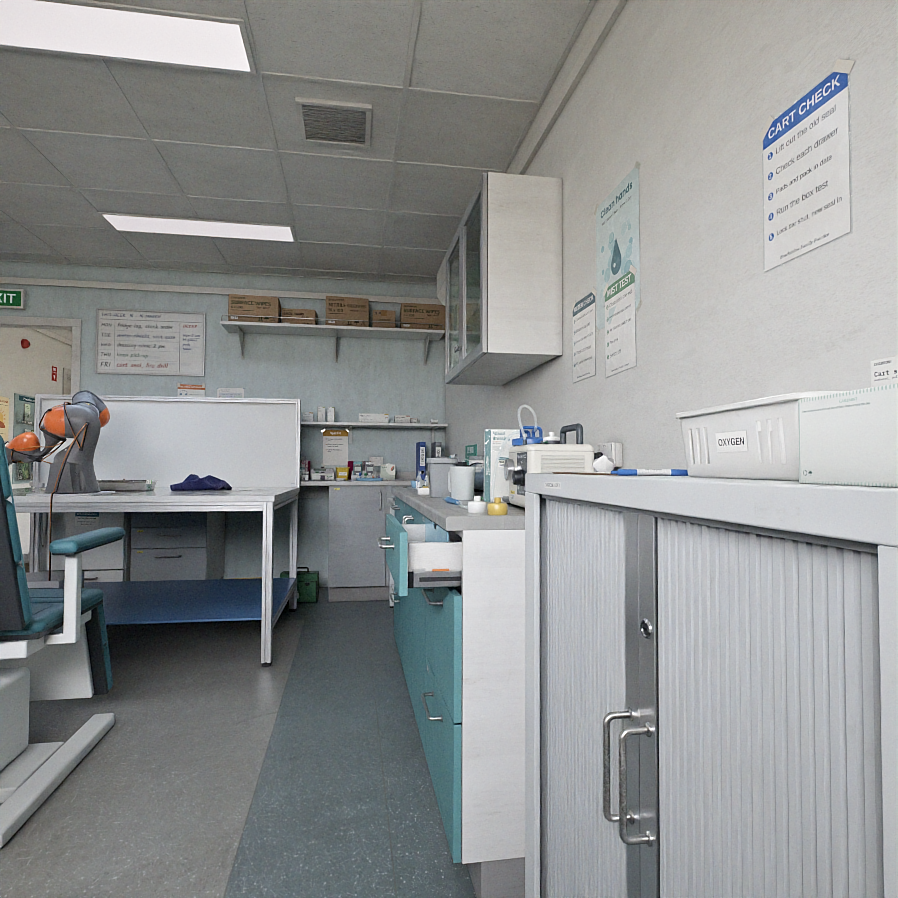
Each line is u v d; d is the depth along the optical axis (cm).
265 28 212.8
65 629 180.4
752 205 120.7
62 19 207.2
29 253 439.7
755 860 56.8
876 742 44.0
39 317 457.9
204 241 415.8
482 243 225.2
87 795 179.0
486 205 225.1
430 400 507.6
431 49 223.3
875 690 44.1
